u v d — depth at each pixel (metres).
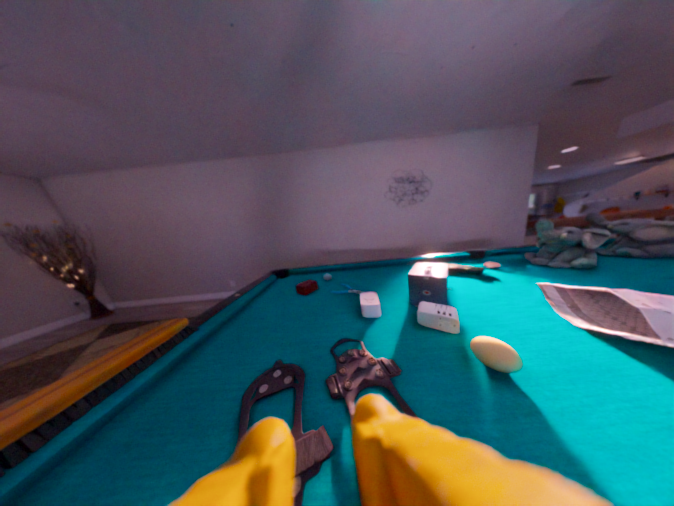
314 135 1.444
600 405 0.175
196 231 1.867
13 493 0.142
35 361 1.155
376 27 0.705
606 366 0.216
